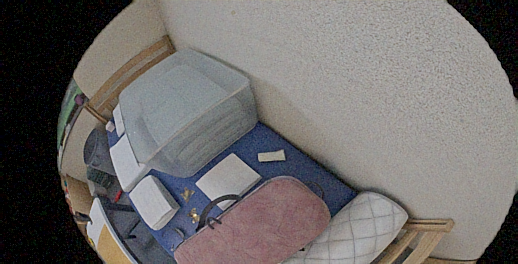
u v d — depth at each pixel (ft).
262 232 1.299
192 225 2.040
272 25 0.970
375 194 1.800
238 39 1.383
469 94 0.424
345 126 1.511
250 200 1.439
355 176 2.202
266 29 1.047
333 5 0.558
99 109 2.267
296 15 0.769
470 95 0.422
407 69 0.650
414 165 1.171
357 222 1.585
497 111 0.283
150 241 2.979
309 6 0.645
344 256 1.340
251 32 1.178
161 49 2.954
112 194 3.385
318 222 1.369
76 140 1.707
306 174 2.500
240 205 1.420
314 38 0.889
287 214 1.383
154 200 1.915
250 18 1.001
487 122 0.393
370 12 0.480
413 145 1.039
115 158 2.194
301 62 1.188
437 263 1.784
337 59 0.941
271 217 1.367
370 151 1.521
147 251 2.752
